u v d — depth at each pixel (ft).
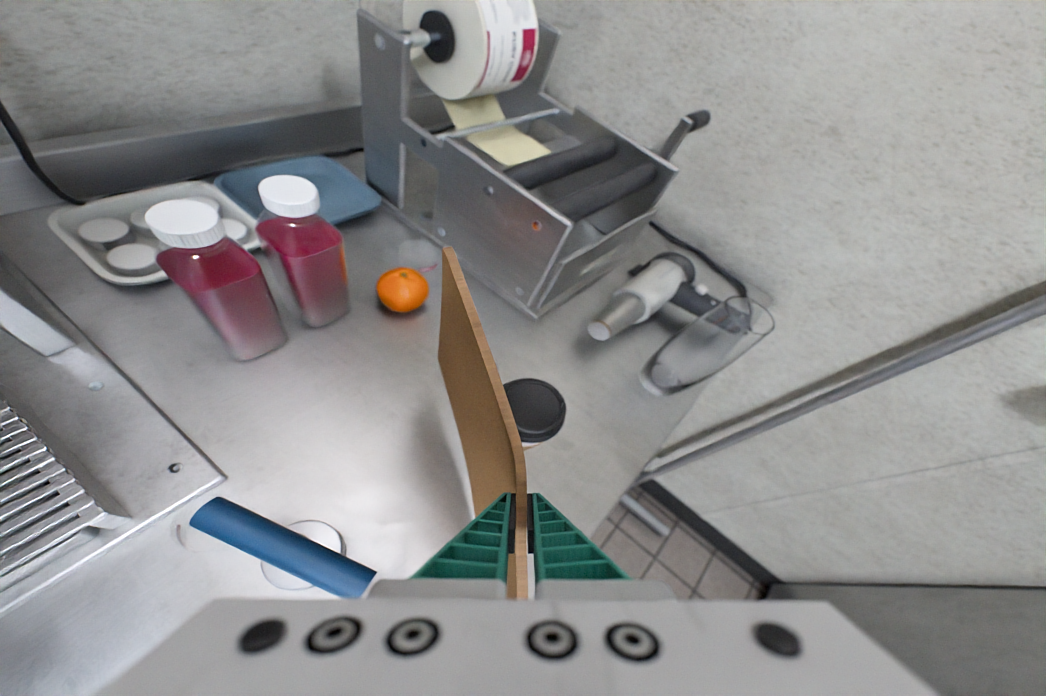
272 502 1.097
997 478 2.267
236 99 1.707
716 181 2.186
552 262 1.455
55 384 1.079
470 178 1.429
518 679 0.177
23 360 1.090
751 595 4.304
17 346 1.105
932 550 2.821
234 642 0.198
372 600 0.230
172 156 1.549
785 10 1.638
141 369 1.194
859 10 1.523
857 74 1.629
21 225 1.340
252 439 1.170
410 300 1.467
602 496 1.363
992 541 2.515
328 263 1.197
